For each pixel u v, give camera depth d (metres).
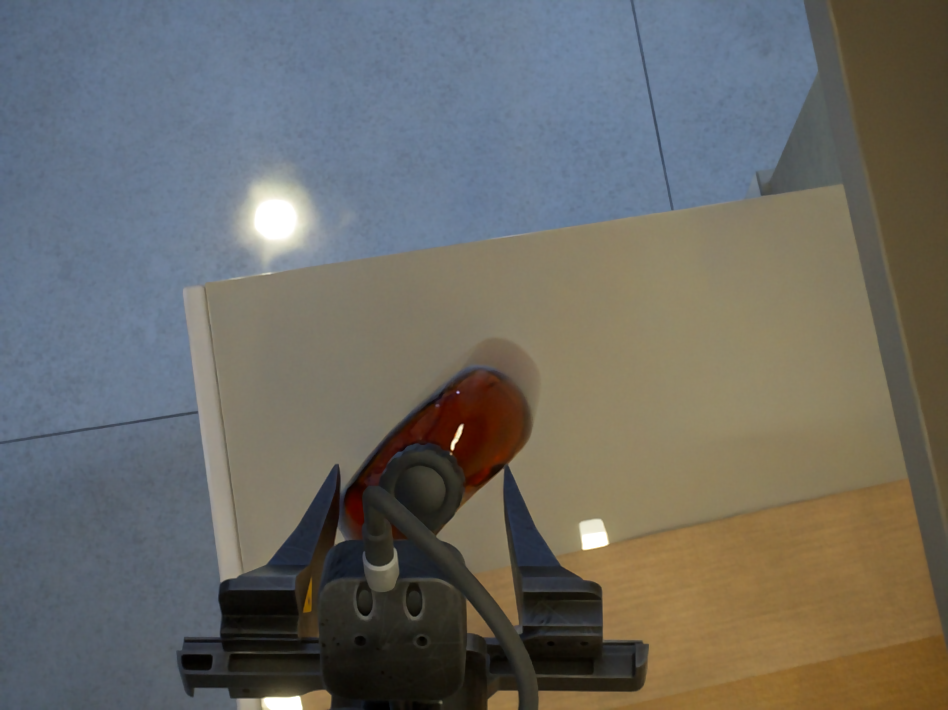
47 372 1.925
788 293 1.024
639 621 0.979
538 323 1.020
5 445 1.907
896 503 0.993
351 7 2.019
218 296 1.024
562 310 1.022
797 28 2.012
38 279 1.948
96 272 1.950
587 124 1.987
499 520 0.995
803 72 2.000
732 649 0.975
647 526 0.994
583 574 0.985
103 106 1.993
